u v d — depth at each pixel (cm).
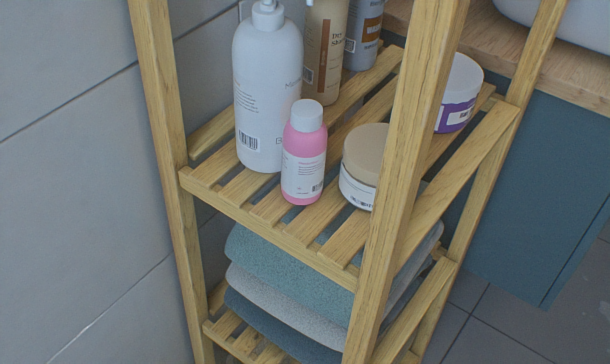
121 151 60.7
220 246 89.6
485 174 83.4
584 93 82.4
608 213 92.5
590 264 156.5
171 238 76.8
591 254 158.9
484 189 85.1
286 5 73.6
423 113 38.2
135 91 58.3
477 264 117.3
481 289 149.5
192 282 80.0
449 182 63.9
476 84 66.0
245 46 53.2
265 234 61.0
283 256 75.0
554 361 136.3
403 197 44.1
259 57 53.0
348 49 75.5
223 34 65.8
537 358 136.6
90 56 51.6
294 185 58.4
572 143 89.1
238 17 66.8
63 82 50.5
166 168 64.6
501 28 92.5
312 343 80.8
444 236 118.3
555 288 108.5
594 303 147.9
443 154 105.9
